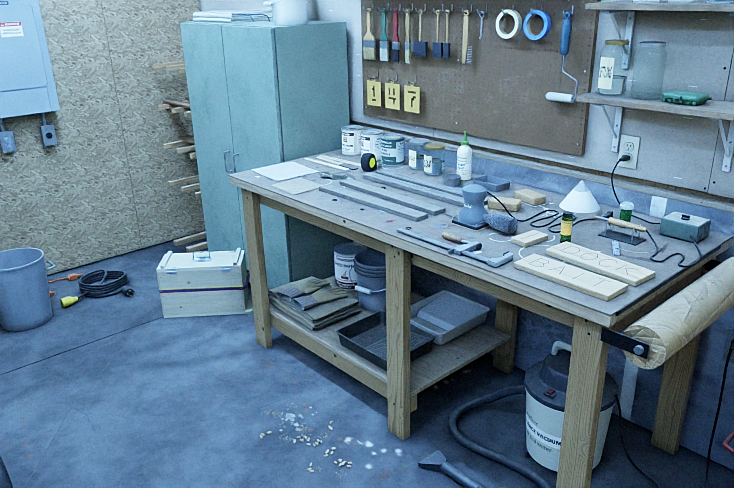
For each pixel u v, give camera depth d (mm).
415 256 2228
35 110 3639
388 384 2483
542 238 2074
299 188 2669
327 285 3187
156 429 2613
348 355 2718
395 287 2294
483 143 2792
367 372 2635
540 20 2408
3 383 2944
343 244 3345
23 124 3706
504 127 2658
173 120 4301
